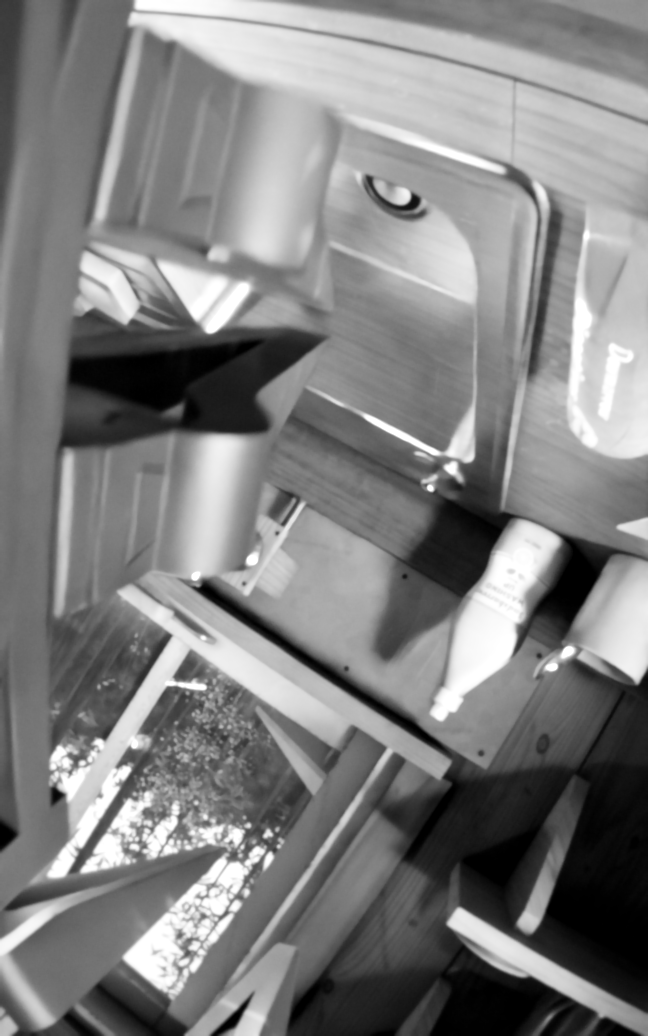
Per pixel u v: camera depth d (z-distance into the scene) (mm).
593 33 192
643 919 621
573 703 703
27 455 55
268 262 71
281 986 162
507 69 206
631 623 545
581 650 580
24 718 67
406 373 674
